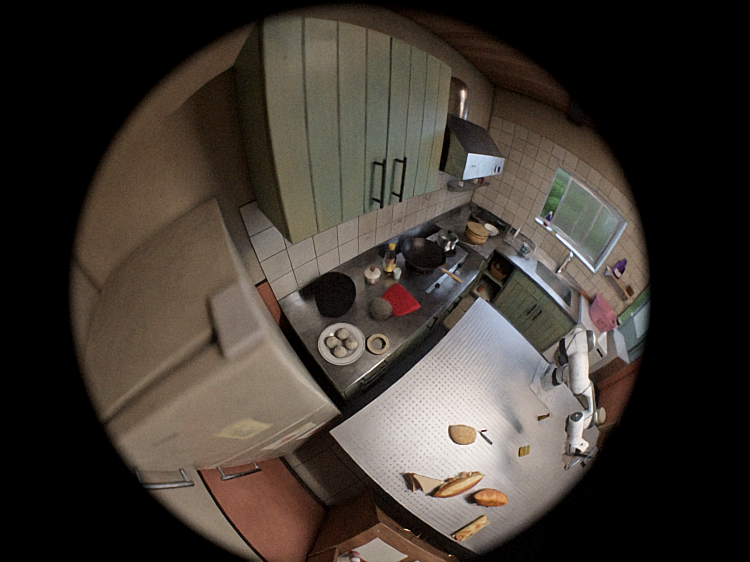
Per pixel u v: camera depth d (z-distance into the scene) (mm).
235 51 169
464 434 688
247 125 354
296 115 284
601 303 932
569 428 322
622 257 592
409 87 351
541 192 1240
